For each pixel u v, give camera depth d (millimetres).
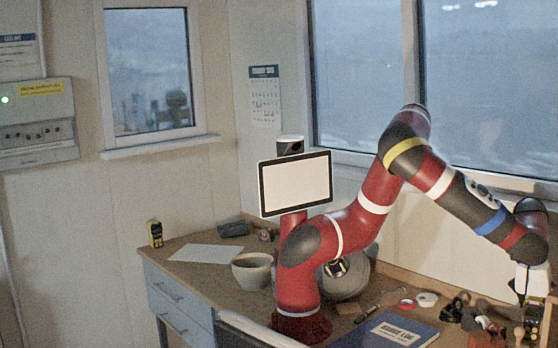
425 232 1735
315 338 1474
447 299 1665
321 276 1692
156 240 2352
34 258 2092
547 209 1261
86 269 2244
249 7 2368
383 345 1384
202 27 2457
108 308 2329
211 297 1818
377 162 1353
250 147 2556
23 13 1942
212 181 2601
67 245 2178
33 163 2002
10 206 2007
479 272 1571
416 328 1458
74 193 2174
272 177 1391
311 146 2180
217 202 2634
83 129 2166
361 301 1712
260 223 2572
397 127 1134
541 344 1137
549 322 1114
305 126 2168
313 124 2167
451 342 1399
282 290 1461
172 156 2447
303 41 2088
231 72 2588
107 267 2306
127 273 2371
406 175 1116
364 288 1693
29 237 2070
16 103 1931
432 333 1420
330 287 1658
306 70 2114
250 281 1814
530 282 1285
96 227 2253
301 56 2113
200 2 2432
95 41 2142
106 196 2267
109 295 2326
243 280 1821
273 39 2259
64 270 2180
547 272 1245
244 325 1298
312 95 2143
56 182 2119
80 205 2196
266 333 1241
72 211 2177
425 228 1732
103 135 2225
